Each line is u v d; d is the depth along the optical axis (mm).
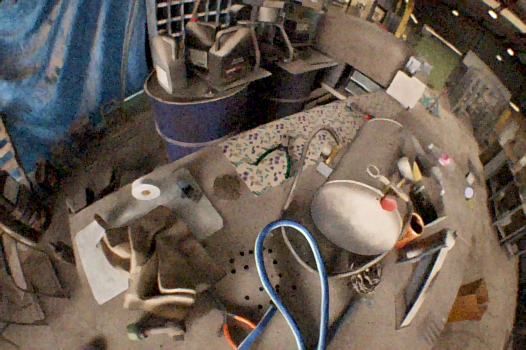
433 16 5227
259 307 361
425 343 315
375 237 321
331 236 404
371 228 316
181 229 429
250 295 383
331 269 443
